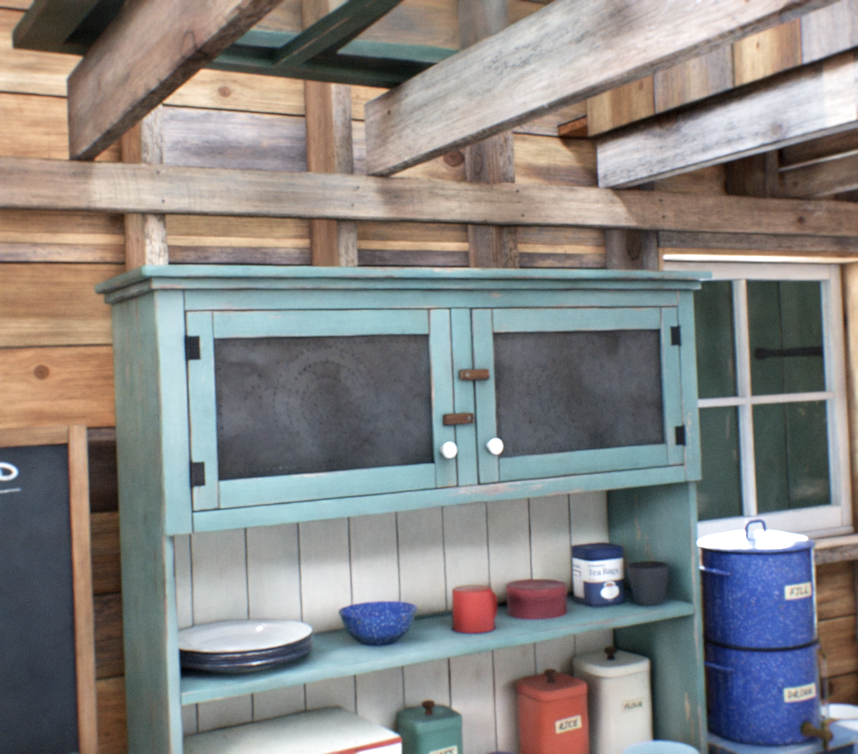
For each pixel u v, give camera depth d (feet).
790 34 6.934
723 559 8.423
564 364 7.331
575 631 7.344
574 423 7.352
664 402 7.694
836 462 10.511
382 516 7.723
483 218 8.076
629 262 9.119
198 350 6.135
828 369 10.562
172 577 6.092
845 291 10.552
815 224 9.680
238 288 6.240
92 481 7.331
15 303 7.142
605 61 5.471
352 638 7.228
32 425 7.165
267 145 7.997
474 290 6.997
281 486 6.341
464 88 6.625
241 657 6.368
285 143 8.063
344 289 6.575
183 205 7.026
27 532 6.627
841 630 10.560
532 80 6.014
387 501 6.657
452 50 7.313
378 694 7.660
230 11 4.257
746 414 9.973
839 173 9.191
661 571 7.778
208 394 6.157
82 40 6.284
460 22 8.761
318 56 7.014
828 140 9.280
